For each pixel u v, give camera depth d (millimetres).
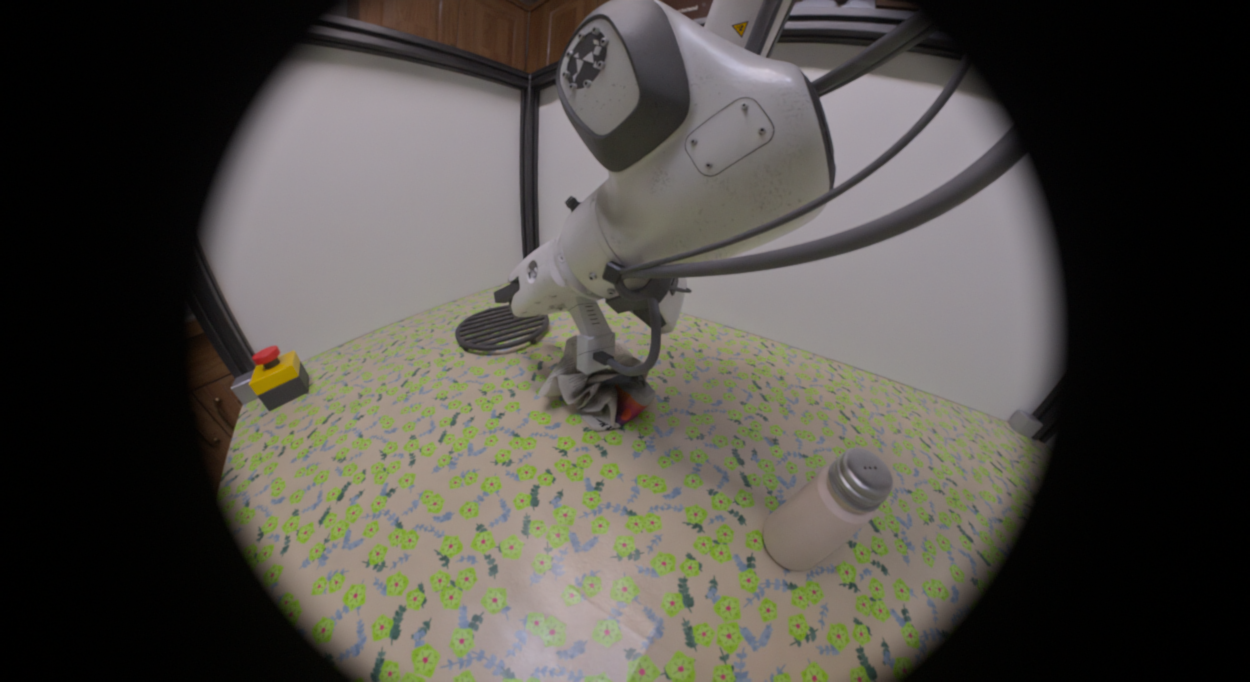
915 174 230
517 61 832
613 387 320
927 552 113
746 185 93
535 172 614
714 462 235
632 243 146
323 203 265
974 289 226
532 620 107
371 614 80
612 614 116
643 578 139
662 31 74
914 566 108
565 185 596
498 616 105
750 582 131
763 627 102
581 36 84
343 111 229
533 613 111
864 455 112
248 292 195
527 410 285
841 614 97
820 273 382
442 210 475
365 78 230
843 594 109
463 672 71
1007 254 177
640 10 70
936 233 242
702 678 80
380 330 421
